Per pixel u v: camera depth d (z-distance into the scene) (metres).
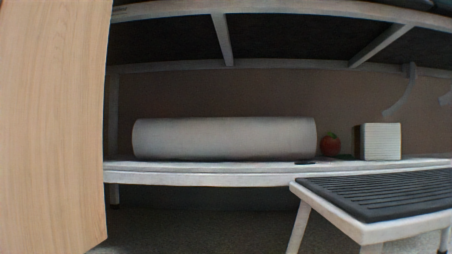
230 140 0.768
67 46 0.385
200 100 1.260
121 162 0.731
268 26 0.808
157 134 0.782
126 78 1.284
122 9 0.626
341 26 0.770
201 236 0.866
